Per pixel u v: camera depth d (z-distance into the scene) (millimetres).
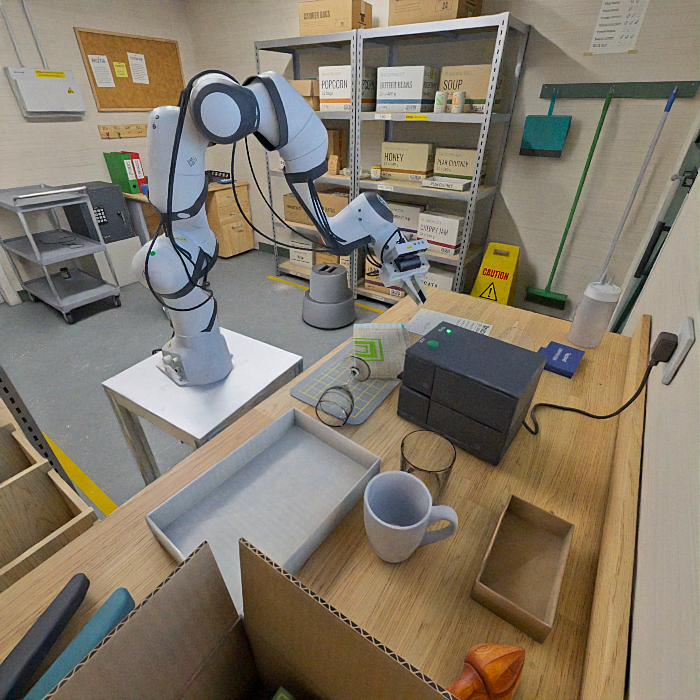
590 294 896
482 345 662
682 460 425
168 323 2900
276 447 666
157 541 526
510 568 494
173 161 709
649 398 671
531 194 2545
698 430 413
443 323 729
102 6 3009
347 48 2812
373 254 3050
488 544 524
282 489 593
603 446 676
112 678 219
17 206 2368
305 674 279
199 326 945
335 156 2935
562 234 2543
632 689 338
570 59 2140
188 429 876
